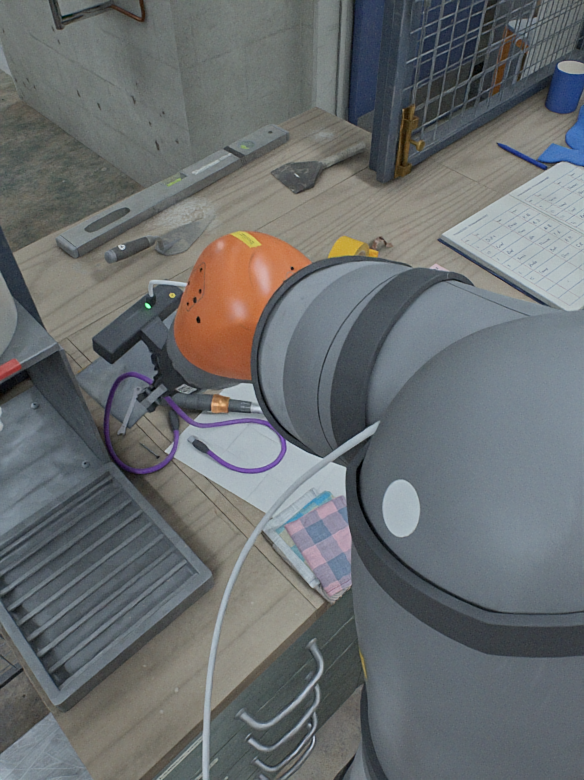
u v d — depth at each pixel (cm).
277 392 39.6
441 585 19.1
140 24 228.4
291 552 81.4
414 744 23.6
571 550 17.2
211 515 86.4
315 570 79.1
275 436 94.4
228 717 78.9
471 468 18.6
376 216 129.0
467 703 20.0
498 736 20.4
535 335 20.9
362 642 24.9
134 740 69.1
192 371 63.0
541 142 146.2
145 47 234.1
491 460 18.3
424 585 19.1
